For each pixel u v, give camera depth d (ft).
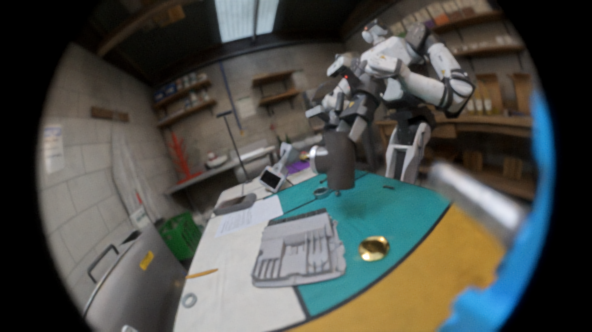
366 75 1.191
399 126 2.002
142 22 1.543
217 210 2.353
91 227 1.088
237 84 6.655
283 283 0.876
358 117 1.142
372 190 1.685
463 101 0.784
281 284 0.871
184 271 2.080
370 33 1.615
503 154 2.070
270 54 6.816
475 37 1.347
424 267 0.602
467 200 0.236
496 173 2.209
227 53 6.171
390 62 1.061
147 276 1.171
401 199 1.311
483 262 0.323
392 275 0.676
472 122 2.396
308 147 6.036
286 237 1.237
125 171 2.666
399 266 0.709
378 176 1.947
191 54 5.680
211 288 0.932
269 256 1.063
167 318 0.972
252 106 7.054
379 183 1.768
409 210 1.123
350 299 0.646
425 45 1.003
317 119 8.121
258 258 1.100
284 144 2.792
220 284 0.973
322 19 6.576
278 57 6.964
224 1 3.518
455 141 4.262
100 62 1.262
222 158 5.564
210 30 4.884
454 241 0.609
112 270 0.633
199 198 6.936
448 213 0.841
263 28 6.266
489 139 2.619
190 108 5.577
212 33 5.122
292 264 0.979
